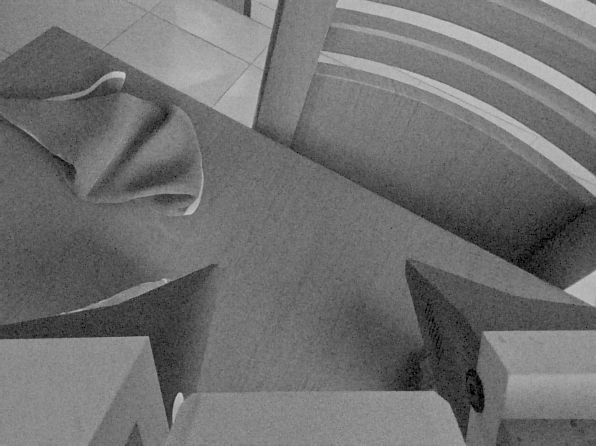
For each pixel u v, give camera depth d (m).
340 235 0.373
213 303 0.134
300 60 0.409
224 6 1.646
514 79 0.384
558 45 0.351
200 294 0.119
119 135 0.361
